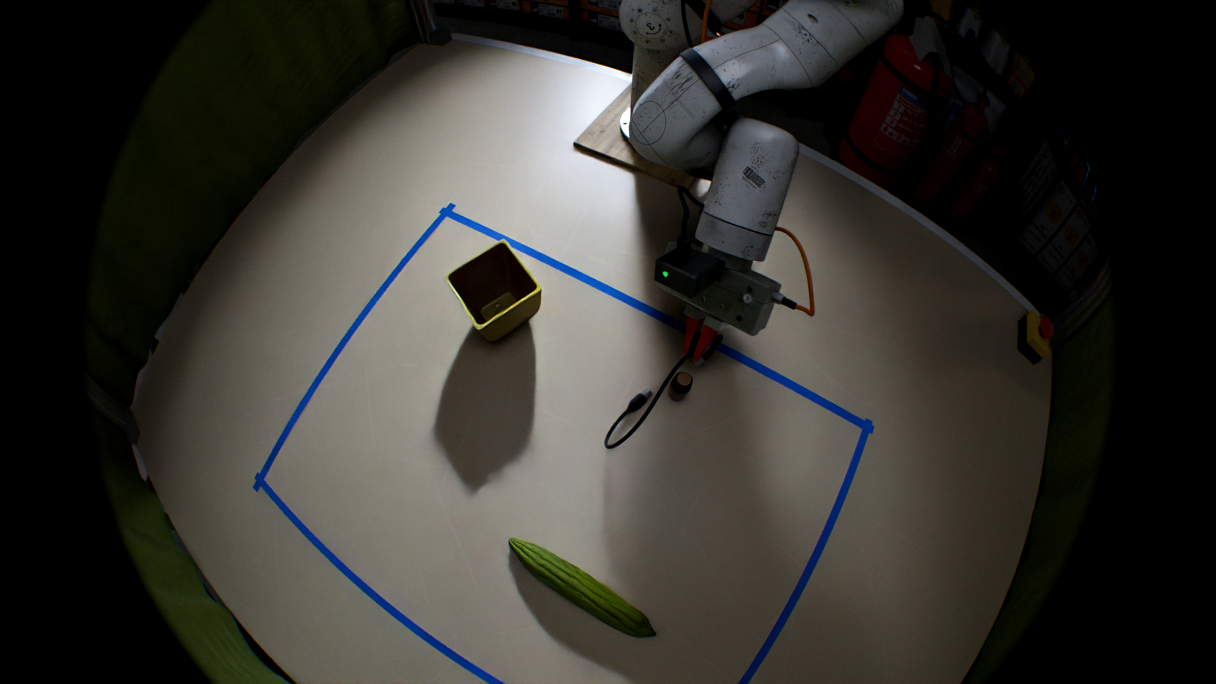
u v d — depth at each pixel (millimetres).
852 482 513
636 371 575
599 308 609
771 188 393
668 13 420
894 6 256
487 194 687
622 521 503
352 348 586
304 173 730
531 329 597
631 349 586
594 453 535
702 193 688
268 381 565
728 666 428
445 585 469
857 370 573
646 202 679
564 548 491
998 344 587
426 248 649
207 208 619
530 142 733
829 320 603
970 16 873
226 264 653
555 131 743
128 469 431
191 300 625
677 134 384
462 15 2188
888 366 575
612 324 600
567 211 672
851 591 456
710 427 546
